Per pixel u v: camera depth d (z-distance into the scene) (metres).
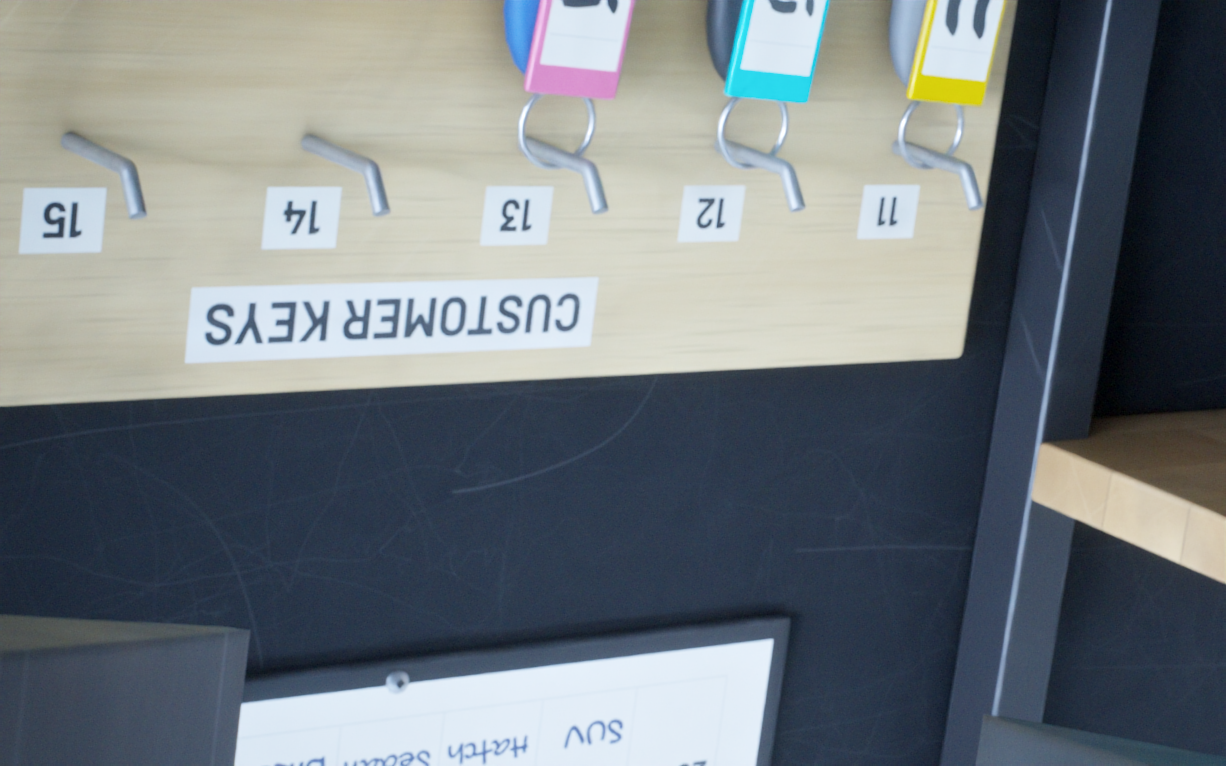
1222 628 1.247
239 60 0.884
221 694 0.177
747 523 1.073
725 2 0.966
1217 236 1.183
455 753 1.013
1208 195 1.174
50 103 0.851
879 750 1.144
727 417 1.055
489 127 0.943
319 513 0.962
